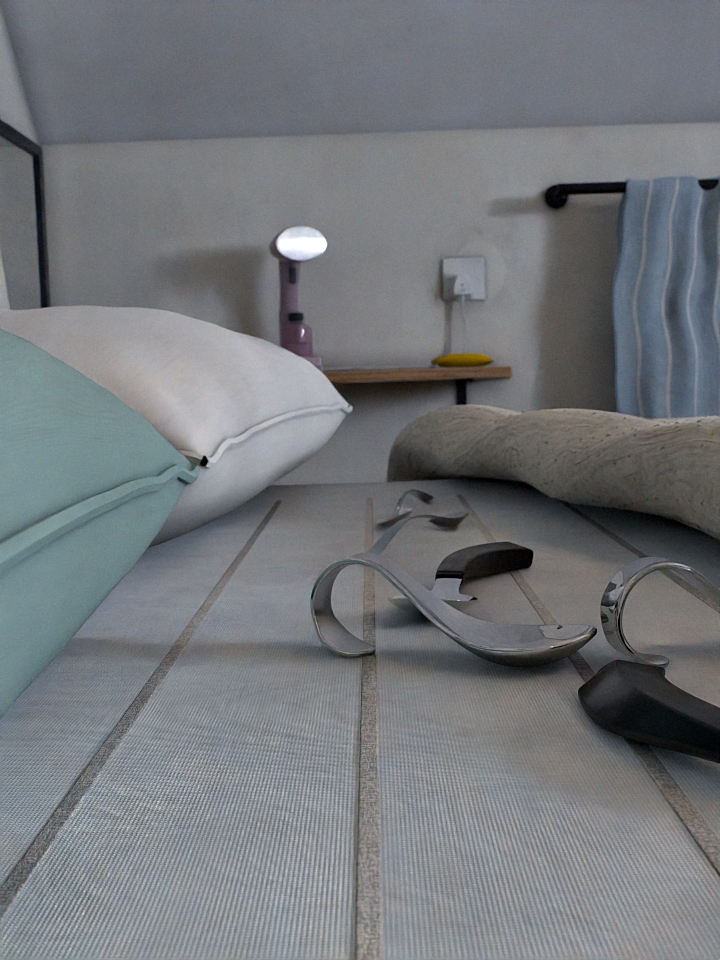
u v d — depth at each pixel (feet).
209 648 1.635
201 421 2.054
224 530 2.866
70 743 1.221
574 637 1.483
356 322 7.626
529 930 0.787
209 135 7.502
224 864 0.910
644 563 1.469
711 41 7.027
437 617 1.514
